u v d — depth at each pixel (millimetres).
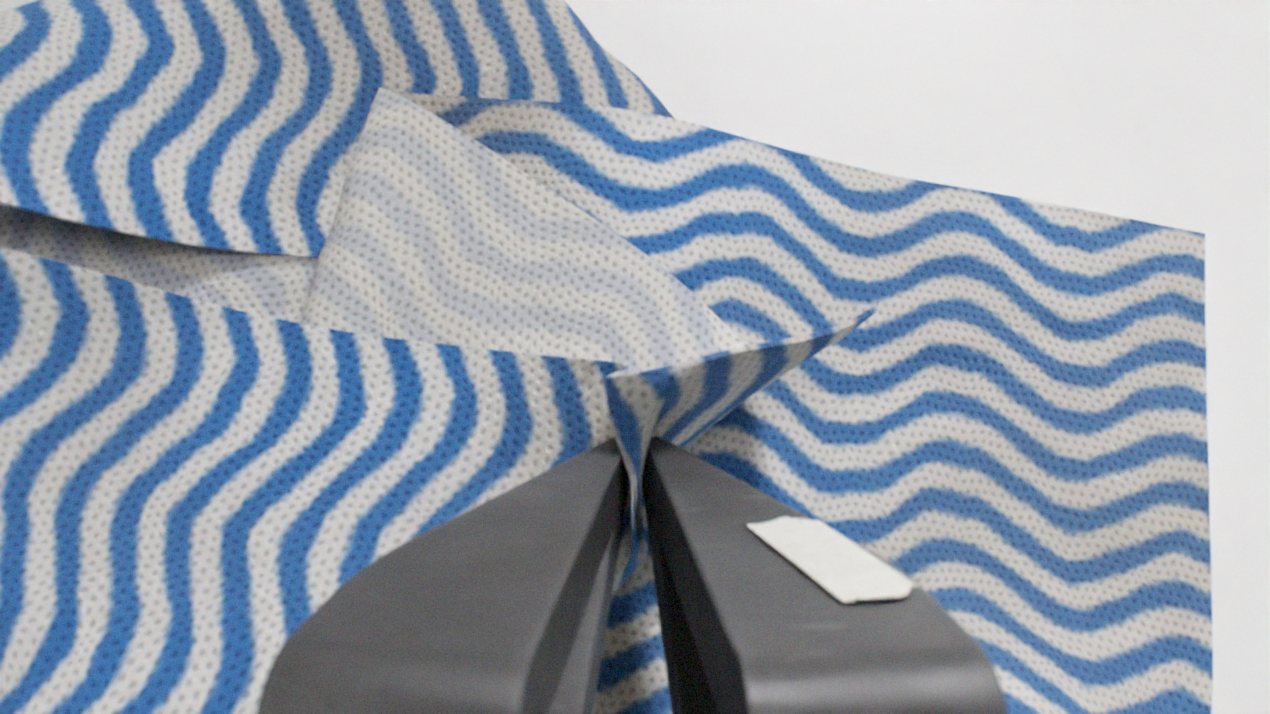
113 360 152
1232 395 184
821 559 90
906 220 185
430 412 150
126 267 170
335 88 173
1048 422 178
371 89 173
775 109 190
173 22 166
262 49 170
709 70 191
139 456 149
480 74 171
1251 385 185
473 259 162
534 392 148
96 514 145
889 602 81
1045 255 186
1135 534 174
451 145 163
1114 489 176
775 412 170
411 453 149
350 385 153
